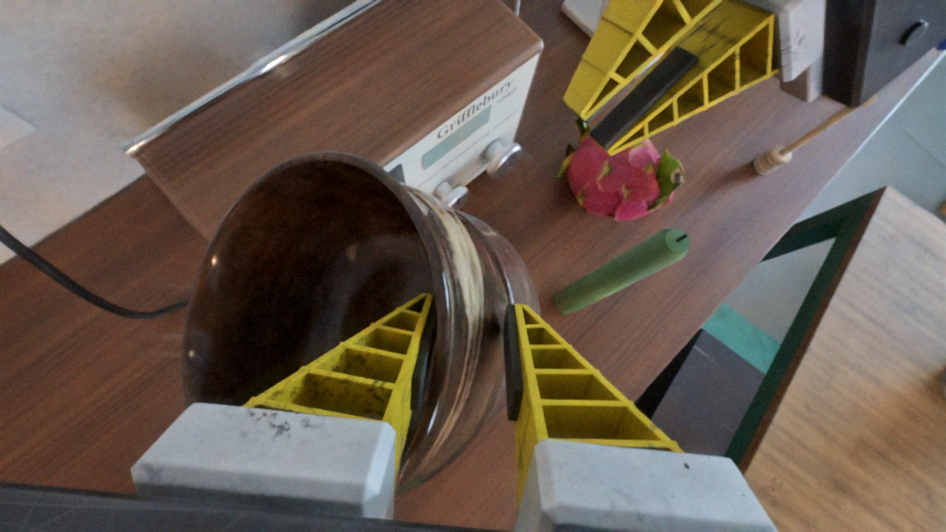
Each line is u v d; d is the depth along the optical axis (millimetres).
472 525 305
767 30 102
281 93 231
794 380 509
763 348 1067
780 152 384
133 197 344
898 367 526
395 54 245
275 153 222
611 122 116
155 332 319
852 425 501
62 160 296
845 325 534
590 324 353
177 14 277
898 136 1479
